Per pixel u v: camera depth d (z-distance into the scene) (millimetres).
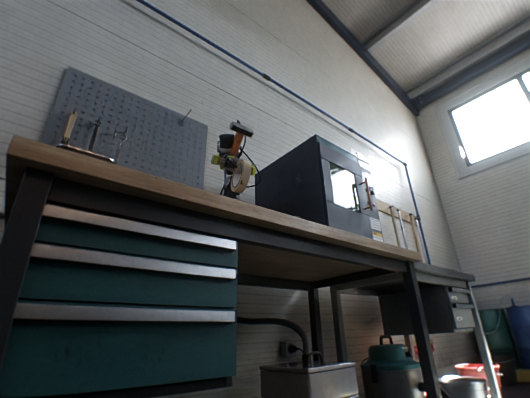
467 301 2023
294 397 969
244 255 1177
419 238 3398
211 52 2157
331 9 4097
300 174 1488
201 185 1685
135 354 571
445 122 4538
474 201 3981
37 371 470
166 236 672
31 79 1298
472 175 4078
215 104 2001
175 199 692
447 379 1960
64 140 1258
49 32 1422
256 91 2346
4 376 441
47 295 514
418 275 1648
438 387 1186
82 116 1377
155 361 590
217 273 724
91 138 1337
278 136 2329
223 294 740
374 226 1541
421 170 4233
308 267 1428
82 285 554
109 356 543
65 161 556
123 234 634
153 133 1596
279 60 2735
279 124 2393
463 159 4216
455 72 4435
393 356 1667
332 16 3853
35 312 479
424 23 4106
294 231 934
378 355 1703
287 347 1651
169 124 1683
